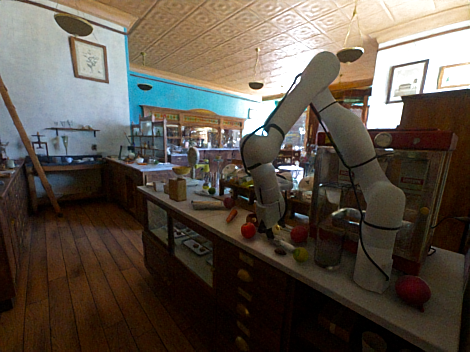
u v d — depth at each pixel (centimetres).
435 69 416.9
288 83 887.5
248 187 148.2
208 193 171.1
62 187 419.1
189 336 146.2
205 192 173.7
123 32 442.5
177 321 158.0
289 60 639.2
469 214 167.5
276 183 61.7
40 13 361.0
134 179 323.9
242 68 726.4
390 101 471.9
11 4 335.0
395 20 421.2
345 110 62.9
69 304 170.7
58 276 204.1
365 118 949.5
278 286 82.2
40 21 362.7
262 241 95.3
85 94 419.2
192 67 733.1
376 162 64.4
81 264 224.2
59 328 149.4
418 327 52.4
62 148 409.3
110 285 193.9
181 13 421.2
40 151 389.4
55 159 370.5
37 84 372.9
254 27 462.0
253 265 91.4
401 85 454.9
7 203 186.7
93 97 428.5
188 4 393.2
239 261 98.1
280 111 55.9
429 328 52.2
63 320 155.9
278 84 909.4
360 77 774.2
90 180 448.6
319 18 420.8
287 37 501.4
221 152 715.2
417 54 433.5
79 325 152.2
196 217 122.0
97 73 424.9
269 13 410.1
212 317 122.2
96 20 412.3
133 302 174.7
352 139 60.5
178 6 398.2
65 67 393.4
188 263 152.6
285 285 79.7
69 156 415.8
